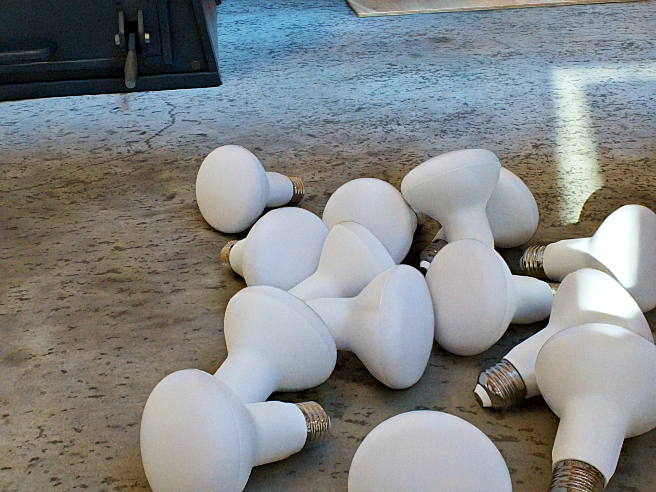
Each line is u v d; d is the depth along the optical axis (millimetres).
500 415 564
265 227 664
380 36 1566
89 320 692
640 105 1146
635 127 1067
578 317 559
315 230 681
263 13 1794
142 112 1196
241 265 714
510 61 1375
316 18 1730
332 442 545
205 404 460
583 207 857
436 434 429
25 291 740
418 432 431
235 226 810
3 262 791
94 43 1252
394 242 713
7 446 553
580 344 504
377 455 436
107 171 993
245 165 798
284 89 1275
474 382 598
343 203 729
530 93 1213
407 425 435
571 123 1090
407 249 720
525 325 662
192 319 688
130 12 1241
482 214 699
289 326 548
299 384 567
